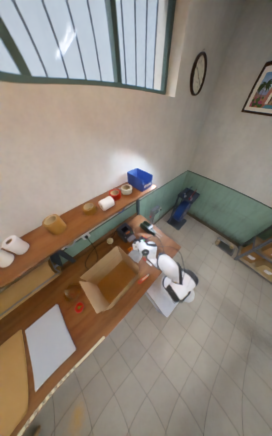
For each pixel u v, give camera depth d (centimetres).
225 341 121.9
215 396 91.4
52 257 75.9
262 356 108.1
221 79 109.3
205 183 205.0
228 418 84.3
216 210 216.7
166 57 70.0
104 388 96.9
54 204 69.6
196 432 80.4
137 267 78.5
